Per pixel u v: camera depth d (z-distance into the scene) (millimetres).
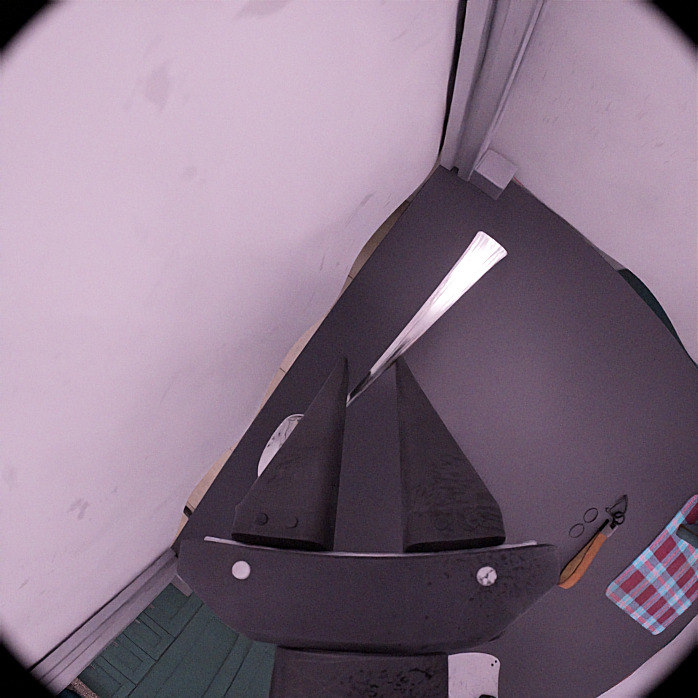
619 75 118
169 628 907
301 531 97
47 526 114
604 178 219
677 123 111
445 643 60
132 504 205
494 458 362
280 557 83
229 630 1081
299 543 97
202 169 97
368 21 96
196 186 99
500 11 115
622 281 320
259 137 113
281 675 58
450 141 286
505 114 249
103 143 58
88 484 144
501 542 93
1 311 53
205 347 190
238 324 202
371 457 387
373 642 62
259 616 69
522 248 341
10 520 87
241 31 67
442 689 55
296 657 60
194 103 76
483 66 171
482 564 76
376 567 79
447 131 273
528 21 105
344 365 171
